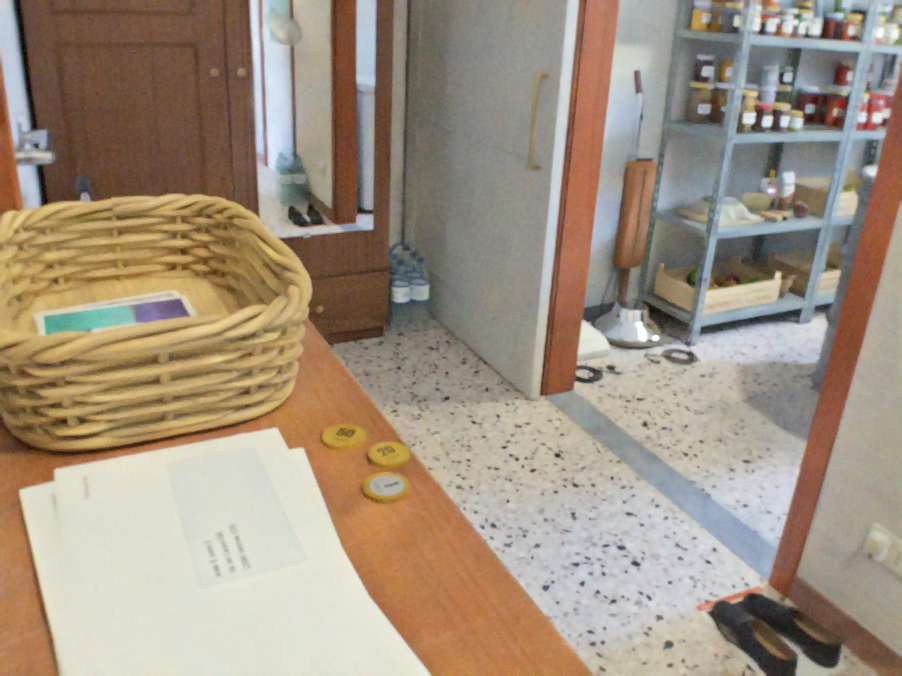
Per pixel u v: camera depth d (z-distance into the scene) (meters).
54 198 2.473
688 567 2.021
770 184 3.667
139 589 0.294
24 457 0.383
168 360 0.384
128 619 0.279
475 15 2.815
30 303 0.545
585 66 2.420
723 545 2.111
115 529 0.327
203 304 0.563
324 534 0.332
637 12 3.073
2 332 0.357
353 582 0.305
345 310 3.118
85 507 0.340
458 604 0.306
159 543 0.320
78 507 0.339
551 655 0.284
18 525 0.334
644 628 1.811
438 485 0.382
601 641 1.768
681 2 3.123
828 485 1.776
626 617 1.843
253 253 0.548
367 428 0.428
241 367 0.406
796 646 1.771
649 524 2.186
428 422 2.658
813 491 1.800
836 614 1.785
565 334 2.802
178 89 2.523
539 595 1.901
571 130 2.490
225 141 2.656
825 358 2.970
